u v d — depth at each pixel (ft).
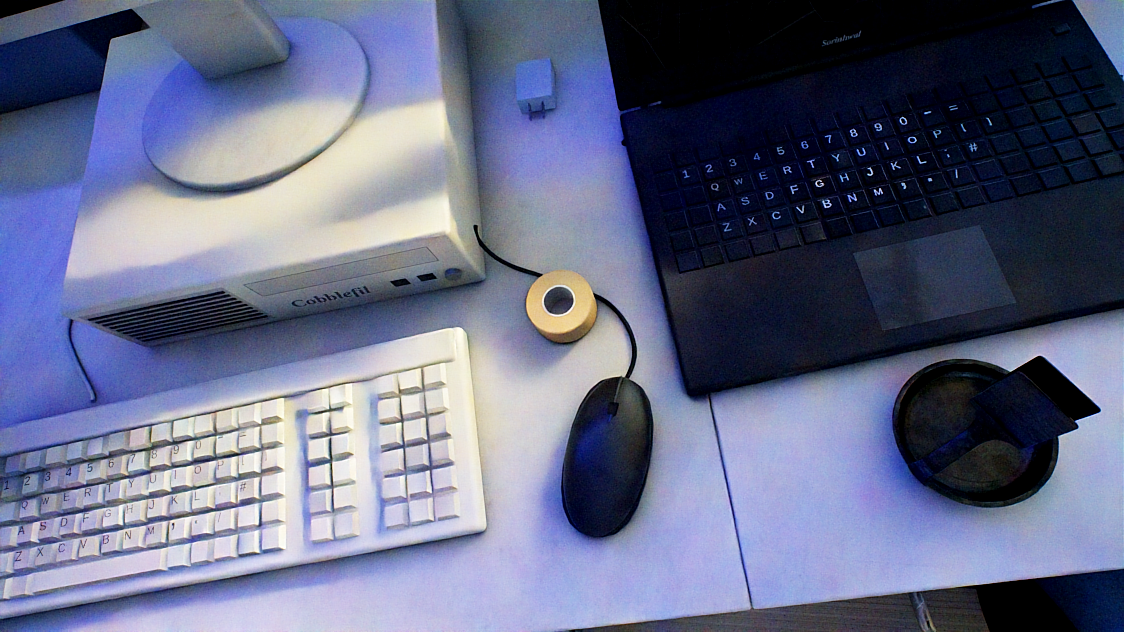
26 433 1.826
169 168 1.737
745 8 1.635
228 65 1.757
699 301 1.596
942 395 1.453
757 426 1.532
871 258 1.555
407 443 1.607
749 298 1.576
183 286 1.628
